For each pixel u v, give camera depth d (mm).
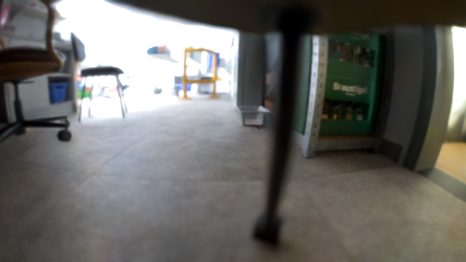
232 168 511
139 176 428
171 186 398
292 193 384
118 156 541
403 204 287
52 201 249
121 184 378
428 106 372
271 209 201
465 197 216
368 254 187
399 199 309
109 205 294
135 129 912
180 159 557
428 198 280
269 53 1224
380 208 293
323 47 471
